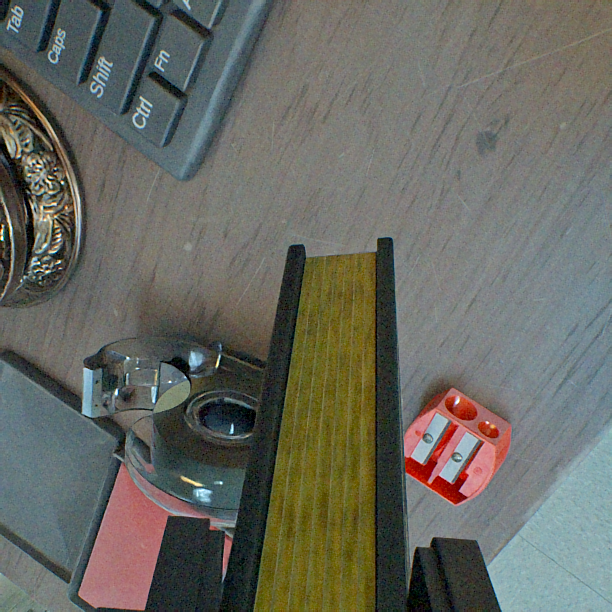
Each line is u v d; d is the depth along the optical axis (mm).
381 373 173
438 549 132
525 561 1350
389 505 141
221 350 445
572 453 386
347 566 135
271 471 157
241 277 421
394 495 143
